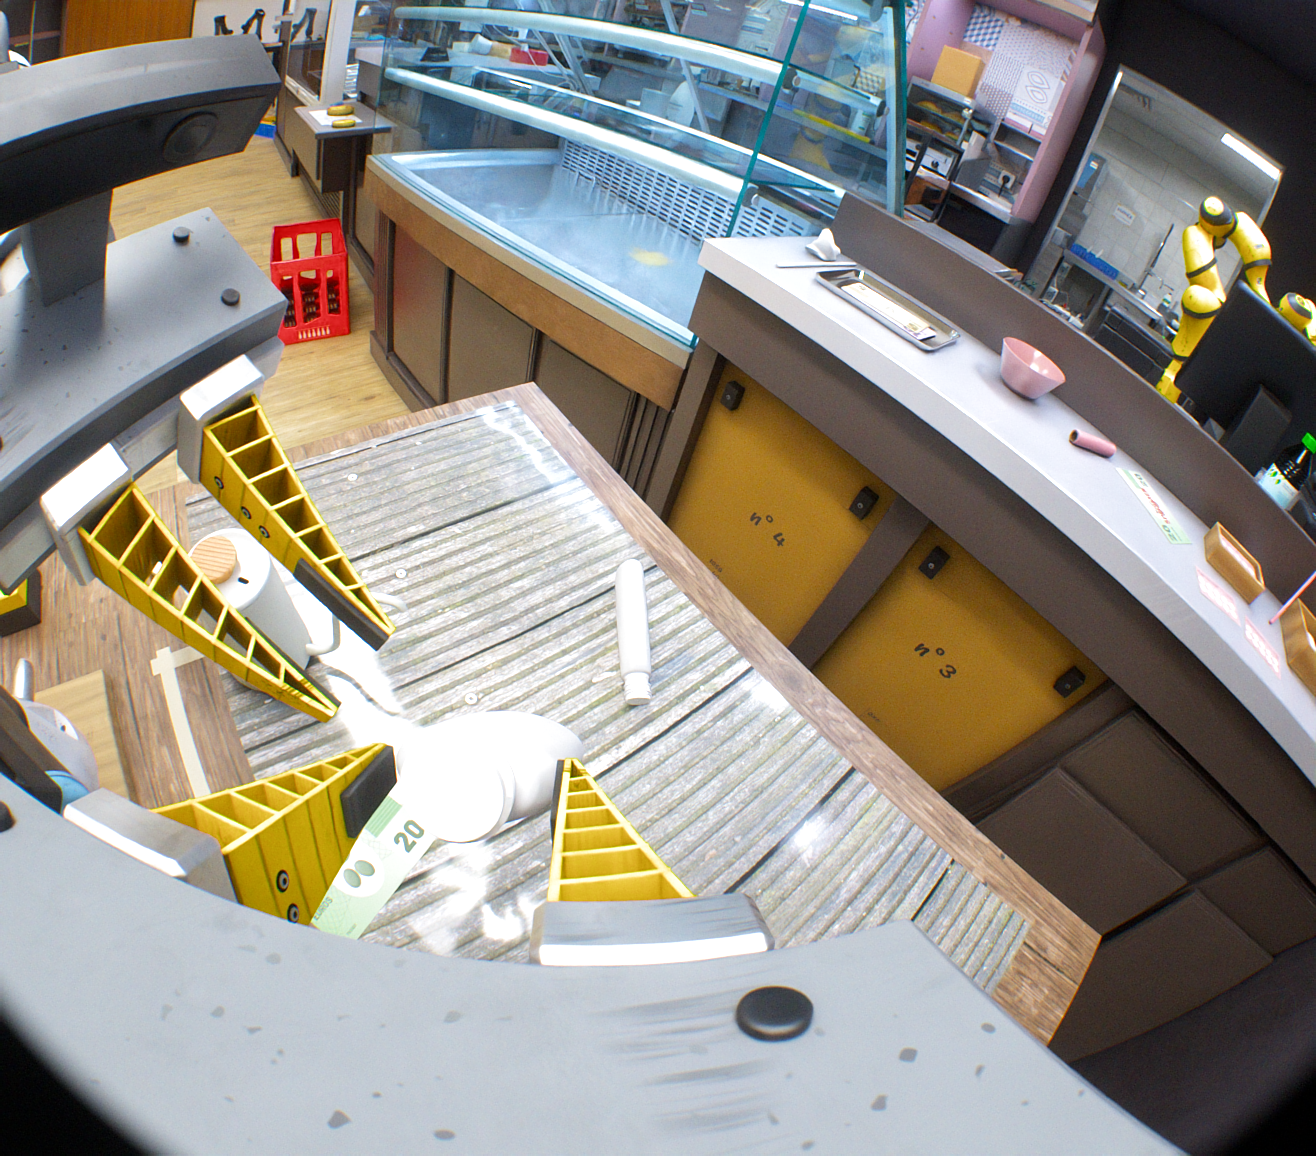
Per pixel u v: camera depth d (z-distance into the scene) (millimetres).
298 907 56
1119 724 513
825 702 524
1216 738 394
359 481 571
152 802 236
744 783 437
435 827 87
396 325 1620
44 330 73
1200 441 549
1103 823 515
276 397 1544
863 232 846
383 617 132
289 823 63
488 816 91
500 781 95
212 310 120
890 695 839
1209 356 699
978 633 699
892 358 604
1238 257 3369
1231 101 1431
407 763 92
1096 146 4107
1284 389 584
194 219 125
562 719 443
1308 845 254
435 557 532
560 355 1144
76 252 78
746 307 756
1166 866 439
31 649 247
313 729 356
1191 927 373
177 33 3398
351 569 131
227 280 127
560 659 489
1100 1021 414
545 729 161
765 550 956
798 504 877
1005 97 2302
